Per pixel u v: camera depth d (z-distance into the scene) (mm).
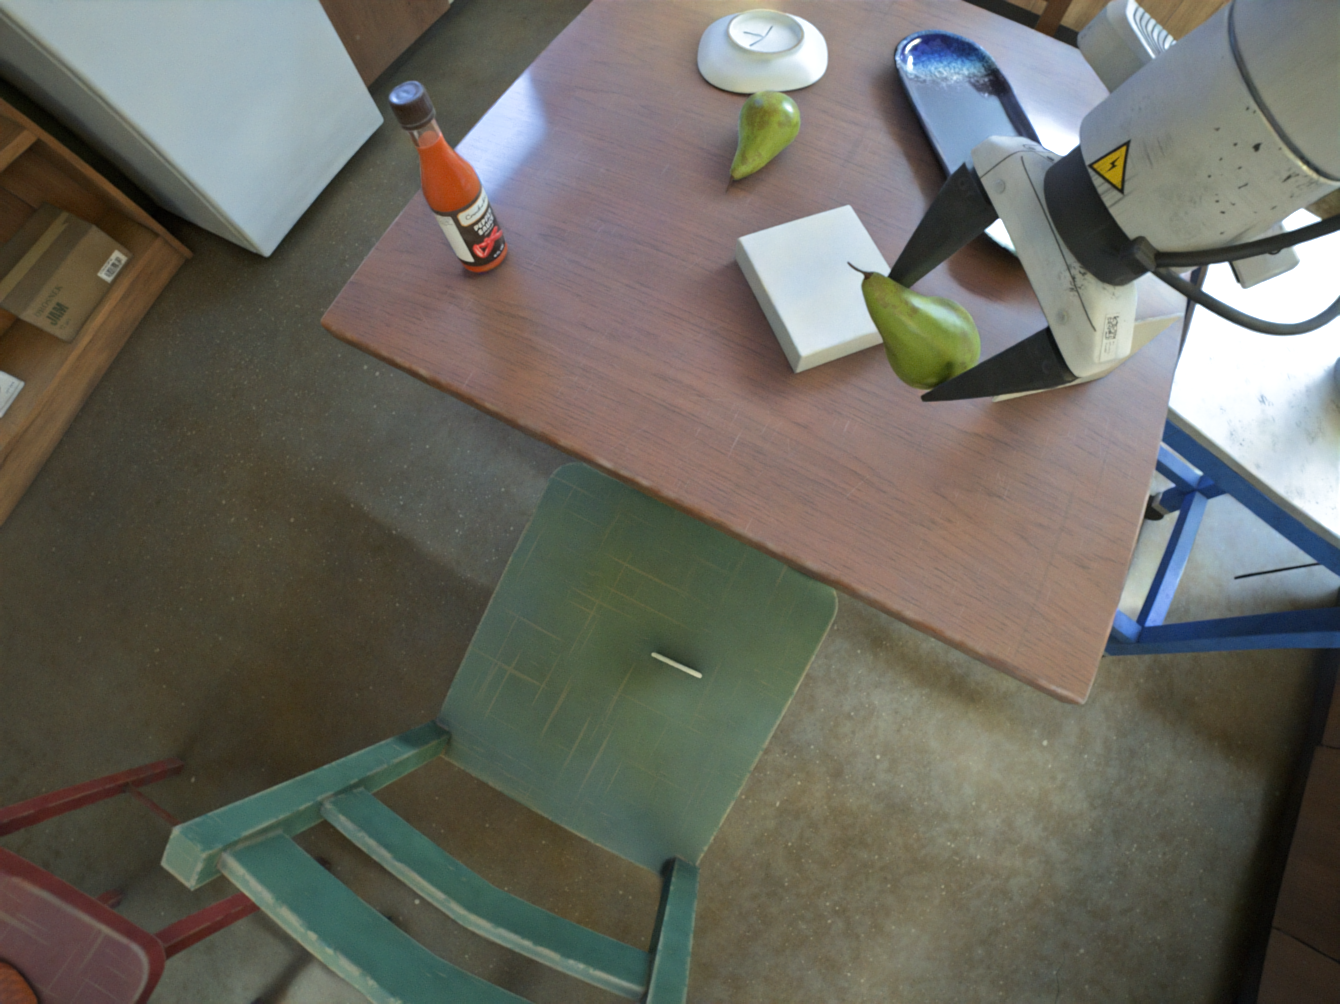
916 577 447
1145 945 982
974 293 506
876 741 1116
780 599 742
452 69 1586
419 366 501
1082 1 1406
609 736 707
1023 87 574
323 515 1254
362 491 1264
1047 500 459
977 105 551
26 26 777
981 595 442
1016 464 467
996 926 1013
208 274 1434
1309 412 500
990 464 467
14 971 633
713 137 555
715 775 693
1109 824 1050
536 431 486
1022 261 238
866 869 1056
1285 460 489
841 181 539
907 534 455
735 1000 998
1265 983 877
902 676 1144
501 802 1104
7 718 1148
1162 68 153
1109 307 216
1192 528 989
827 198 534
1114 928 995
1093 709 1111
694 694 717
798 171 542
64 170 1216
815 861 1063
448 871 476
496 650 734
